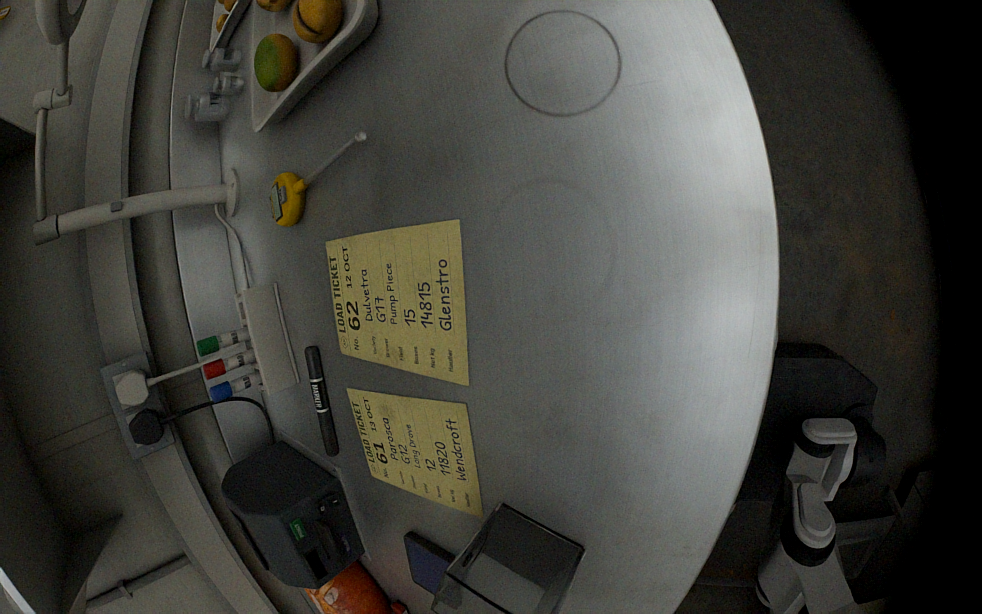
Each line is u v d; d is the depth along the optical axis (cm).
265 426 55.0
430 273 20.7
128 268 34.6
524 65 12.5
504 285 17.5
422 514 29.4
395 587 41.2
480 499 23.1
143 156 35.5
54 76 14.9
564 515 18.3
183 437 44.8
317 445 42.0
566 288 15.1
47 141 19.1
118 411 30.9
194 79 37.1
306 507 35.3
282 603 56.7
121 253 33.3
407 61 16.9
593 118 11.4
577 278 14.6
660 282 11.7
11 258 18.0
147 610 31.5
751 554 54.2
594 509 16.6
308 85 22.5
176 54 32.6
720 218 8.8
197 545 41.3
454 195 18.0
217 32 35.8
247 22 30.3
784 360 40.2
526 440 19.1
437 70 15.8
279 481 39.3
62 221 21.1
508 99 13.9
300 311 34.6
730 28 27.9
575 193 13.4
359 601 40.7
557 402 17.0
